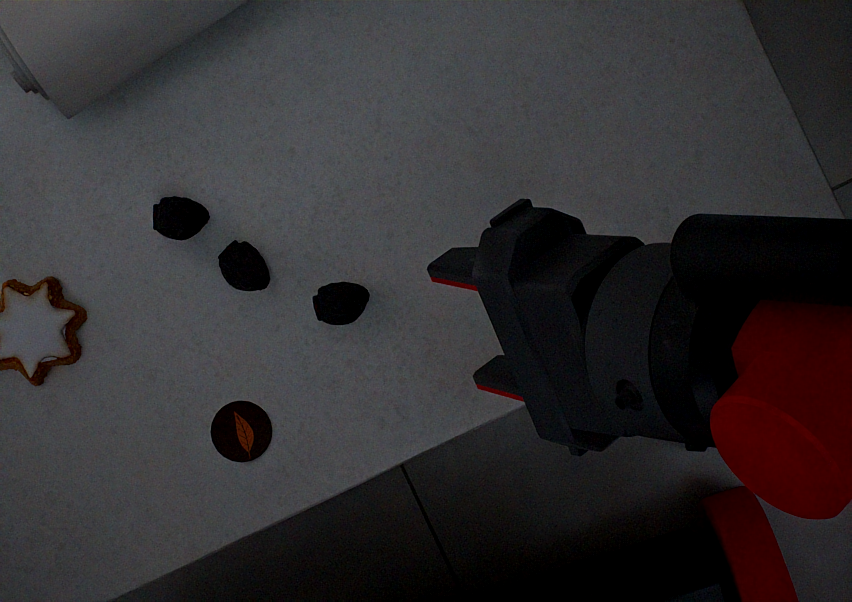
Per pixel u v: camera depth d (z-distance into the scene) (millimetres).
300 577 2132
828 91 2128
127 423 1215
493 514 2129
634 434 1017
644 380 945
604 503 2128
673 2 1212
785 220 882
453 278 1074
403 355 1212
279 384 1213
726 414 876
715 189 1210
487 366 1114
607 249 1002
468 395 1212
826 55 2128
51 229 1216
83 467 1215
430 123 1213
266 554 2133
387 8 1214
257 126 1215
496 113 1213
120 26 1173
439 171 1213
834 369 861
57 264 1216
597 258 998
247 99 1215
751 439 876
